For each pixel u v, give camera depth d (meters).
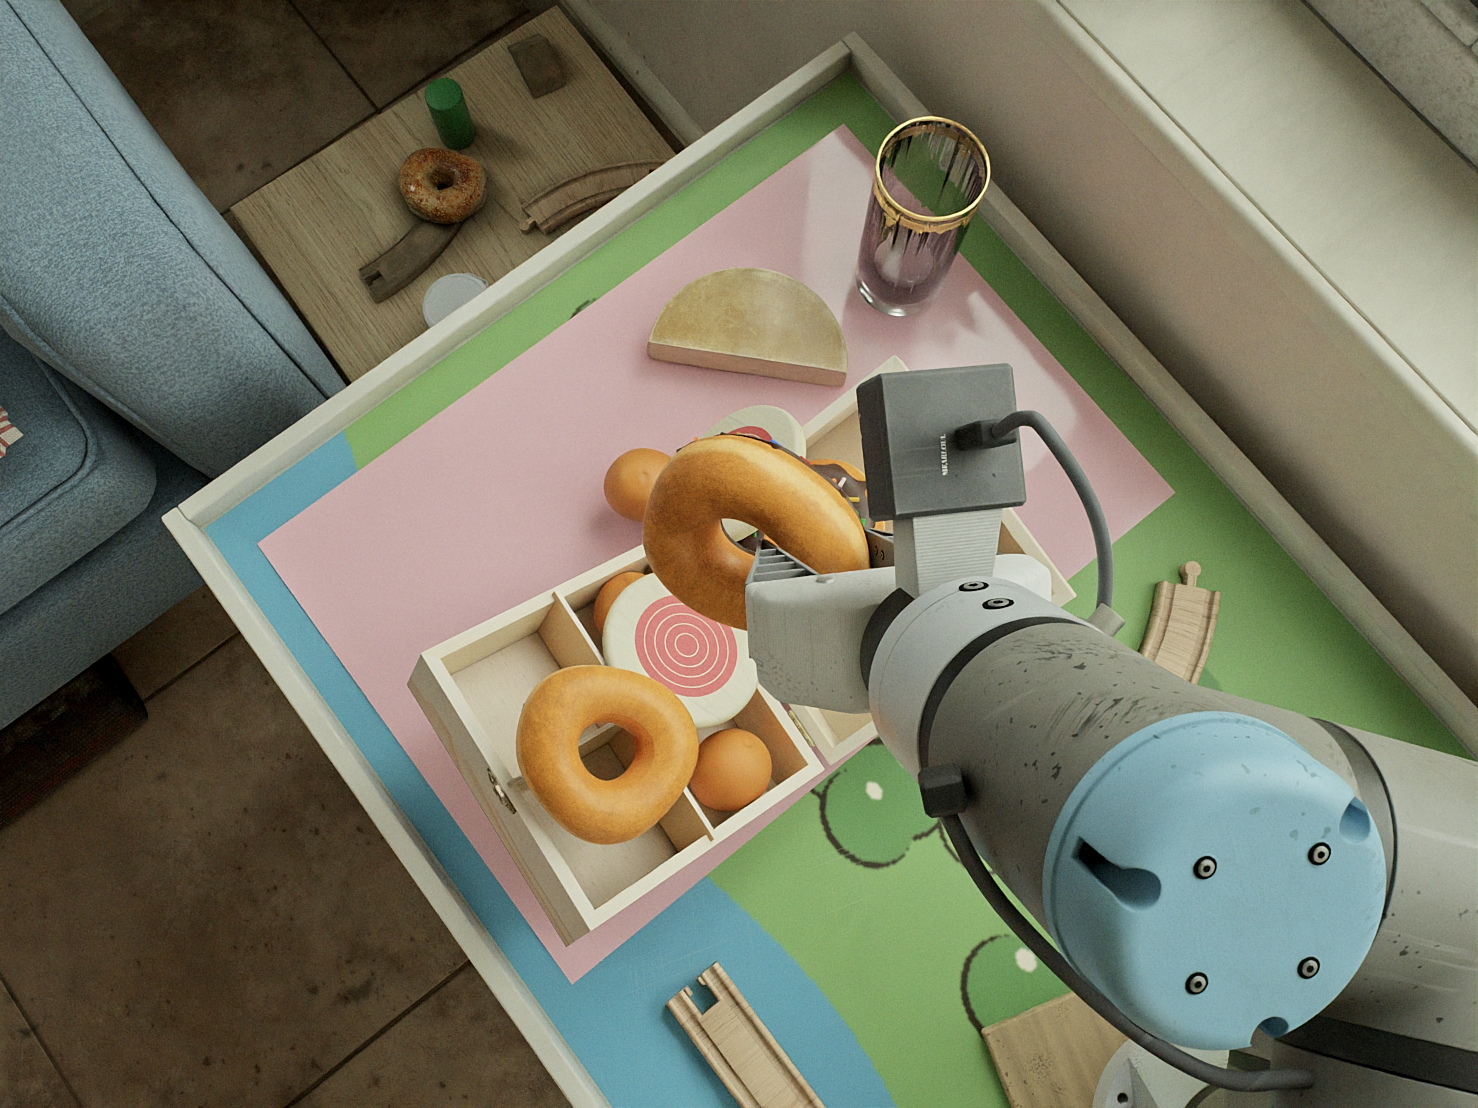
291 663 0.815
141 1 1.608
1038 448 0.862
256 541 0.845
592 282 0.890
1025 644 0.300
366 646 0.827
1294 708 0.821
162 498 1.011
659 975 0.780
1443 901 0.260
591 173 1.379
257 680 1.403
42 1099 1.299
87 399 0.915
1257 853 0.229
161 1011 1.320
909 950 0.784
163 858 1.357
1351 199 0.721
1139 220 0.826
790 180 0.909
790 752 0.774
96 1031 1.315
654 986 0.779
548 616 0.766
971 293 0.889
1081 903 0.235
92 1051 1.310
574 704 0.665
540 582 0.838
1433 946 0.261
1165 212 0.797
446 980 1.331
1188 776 0.228
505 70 1.420
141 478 0.949
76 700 1.326
